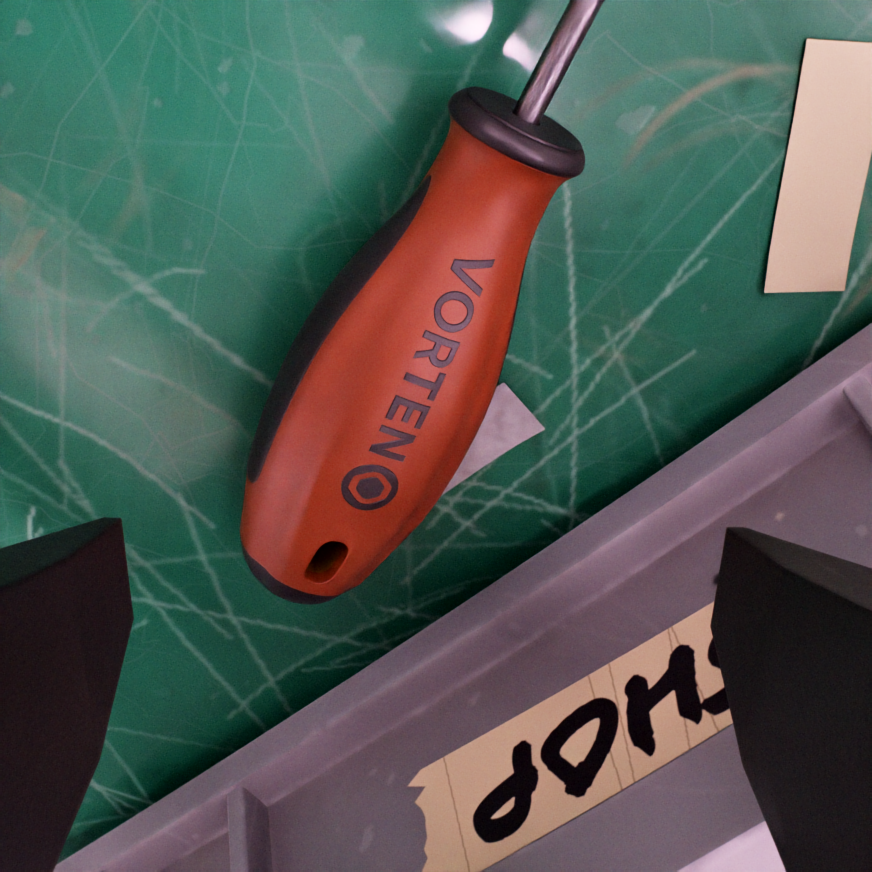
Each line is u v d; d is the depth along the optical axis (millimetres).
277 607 197
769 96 159
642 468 193
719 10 151
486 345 148
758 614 87
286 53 145
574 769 169
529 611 189
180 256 158
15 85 141
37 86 142
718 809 135
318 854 190
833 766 75
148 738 211
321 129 152
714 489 181
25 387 166
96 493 178
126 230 155
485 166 138
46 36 138
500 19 147
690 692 165
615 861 139
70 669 82
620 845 140
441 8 145
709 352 182
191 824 206
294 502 156
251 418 175
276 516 159
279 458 155
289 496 156
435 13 145
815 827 77
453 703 193
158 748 213
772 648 84
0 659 71
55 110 144
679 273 173
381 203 159
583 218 165
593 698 175
